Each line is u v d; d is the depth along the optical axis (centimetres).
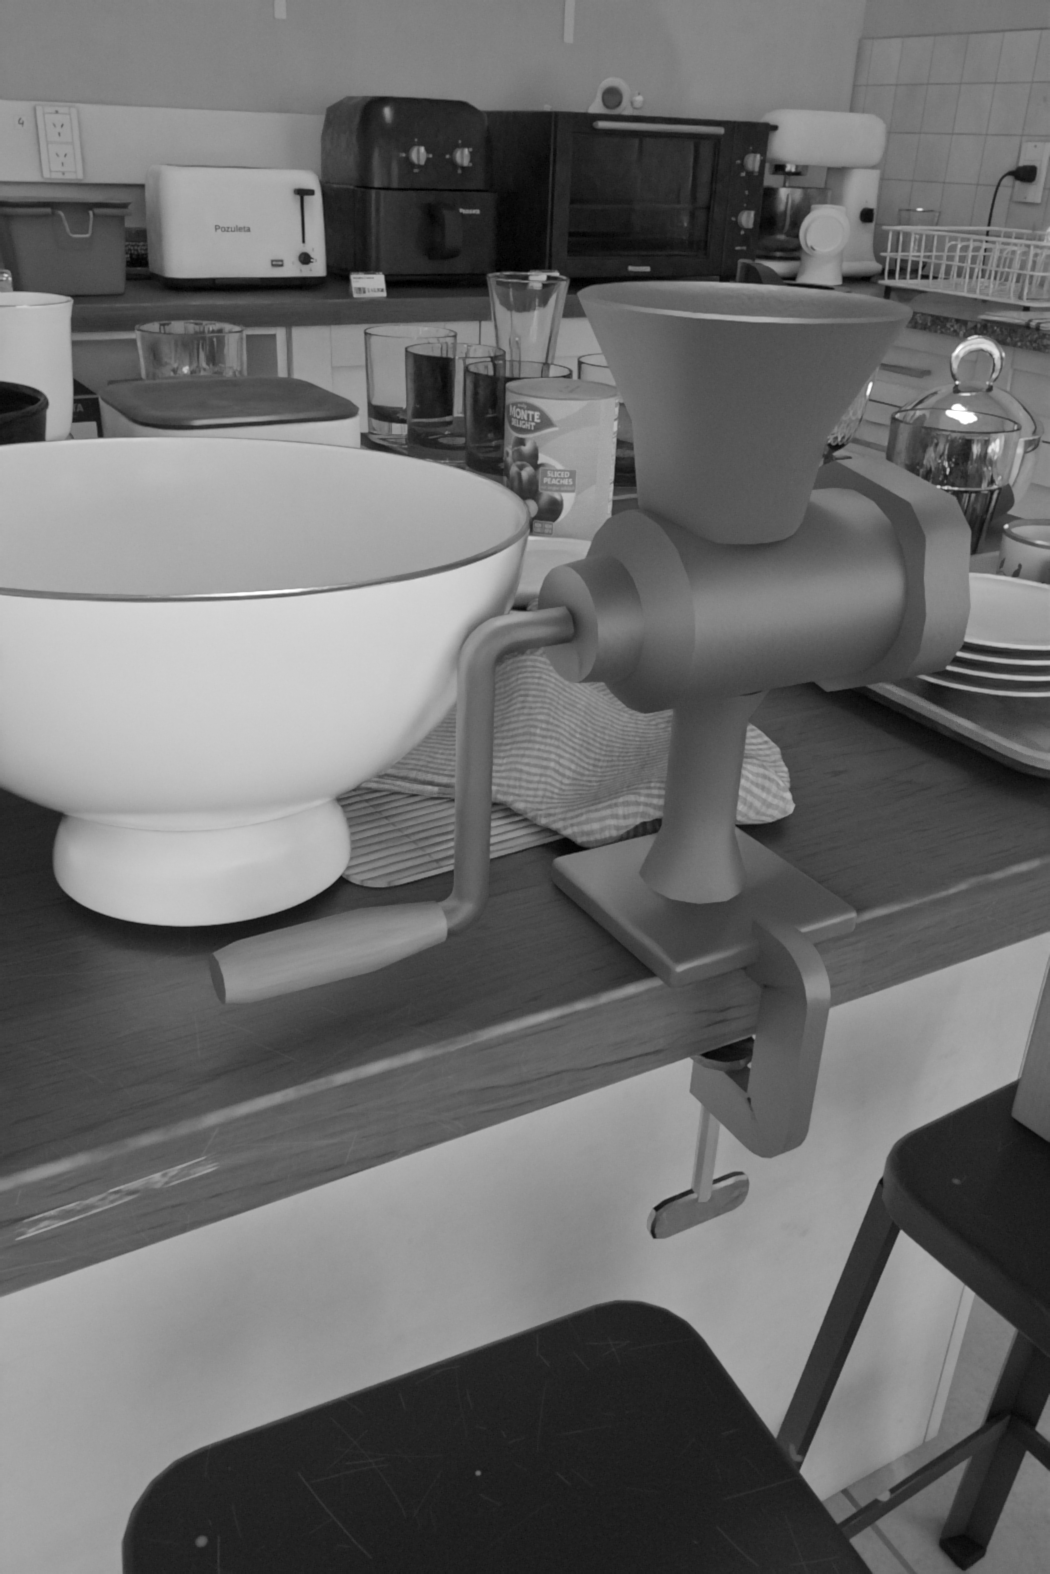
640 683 40.2
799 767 58.6
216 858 43.8
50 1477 74.4
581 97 284.9
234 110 251.8
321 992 41.9
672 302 42.1
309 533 54.0
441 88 269.4
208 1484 54.5
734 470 37.7
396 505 52.3
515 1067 41.6
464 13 265.6
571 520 87.0
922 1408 127.7
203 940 44.3
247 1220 73.9
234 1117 36.8
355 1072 38.5
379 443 117.1
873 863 50.9
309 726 36.9
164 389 66.6
